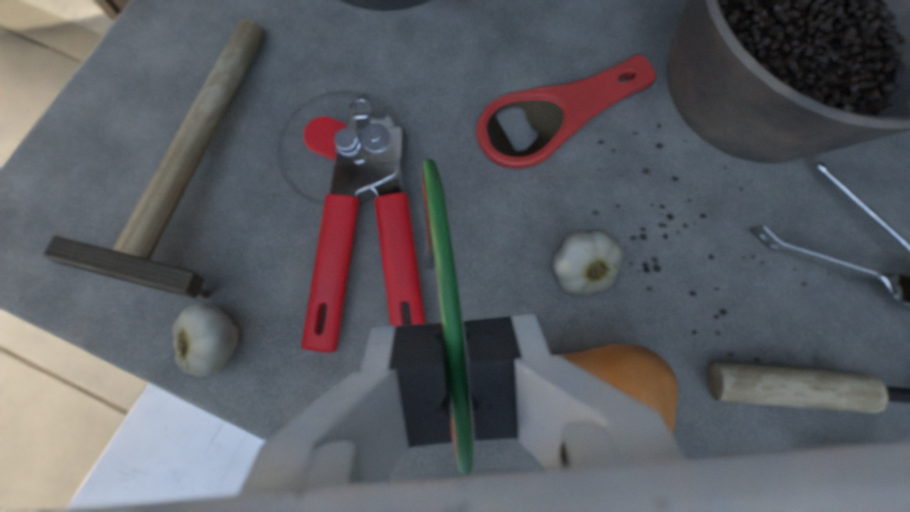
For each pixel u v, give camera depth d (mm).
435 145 375
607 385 70
